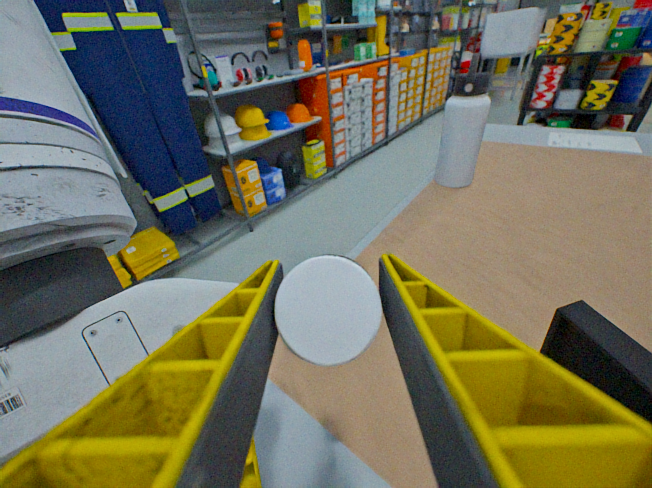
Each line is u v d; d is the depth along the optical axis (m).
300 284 0.074
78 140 0.137
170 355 0.053
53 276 0.124
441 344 0.060
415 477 0.245
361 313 0.072
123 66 1.419
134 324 0.133
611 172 0.670
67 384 0.122
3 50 0.121
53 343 0.122
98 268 0.141
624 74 1.659
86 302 0.129
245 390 0.051
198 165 1.895
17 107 0.117
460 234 0.528
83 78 1.322
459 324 0.058
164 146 1.699
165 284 0.141
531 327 0.353
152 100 1.570
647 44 1.392
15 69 0.122
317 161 2.639
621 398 0.219
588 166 0.709
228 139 1.973
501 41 4.695
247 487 0.150
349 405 0.299
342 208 2.358
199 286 0.146
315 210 2.376
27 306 0.118
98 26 1.305
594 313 0.229
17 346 0.119
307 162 2.648
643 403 0.202
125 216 0.148
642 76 1.592
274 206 2.305
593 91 1.593
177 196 1.839
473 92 0.566
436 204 0.626
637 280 0.397
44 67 0.137
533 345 0.333
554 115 2.470
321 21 2.326
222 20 1.984
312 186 2.789
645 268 0.414
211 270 1.843
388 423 0.281
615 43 1.456
